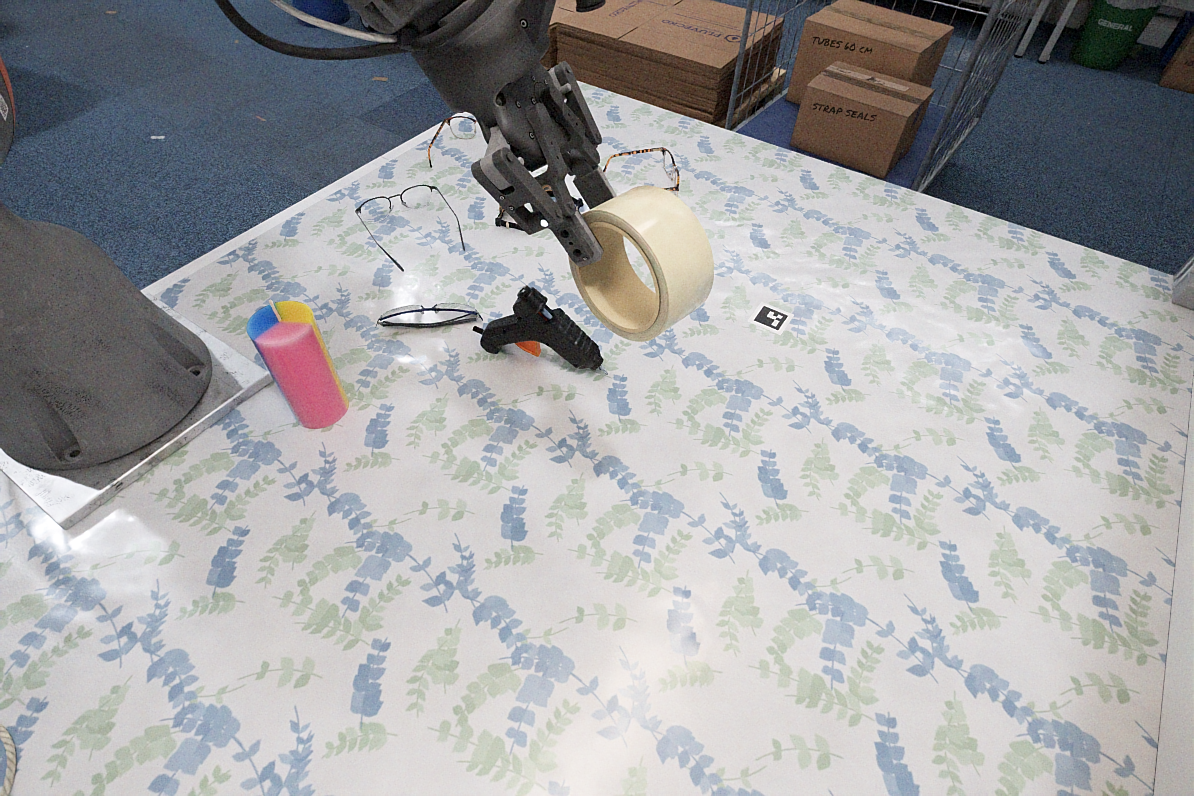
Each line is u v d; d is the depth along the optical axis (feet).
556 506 2.408
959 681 2.029
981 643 2.109
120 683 1.972
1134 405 2.796
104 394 2.318
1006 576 2.264
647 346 2.967
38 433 2.299
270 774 1.824
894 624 2.144
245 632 2.081
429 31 1.169
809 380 2.850
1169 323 3.146
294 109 9.332
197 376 2.655
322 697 1.959
